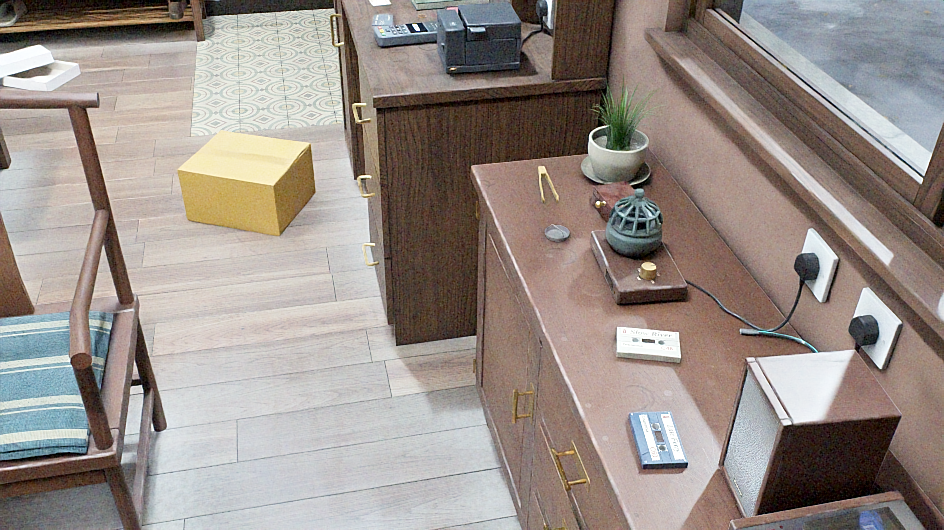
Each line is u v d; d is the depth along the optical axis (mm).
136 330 2063
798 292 1453
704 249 1695
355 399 2434
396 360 2564
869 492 1138
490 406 2175
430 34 2396
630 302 1546
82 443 1702
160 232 3087
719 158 1718
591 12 2139
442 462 2254
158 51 4381
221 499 2153
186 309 2744
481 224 1995
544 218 1778
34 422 1716
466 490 2182
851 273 1346
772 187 1540
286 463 2247
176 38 4519
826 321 1426
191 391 2453
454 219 2401
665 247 1637
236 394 2445
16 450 1681
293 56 4348
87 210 3197
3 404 1755
